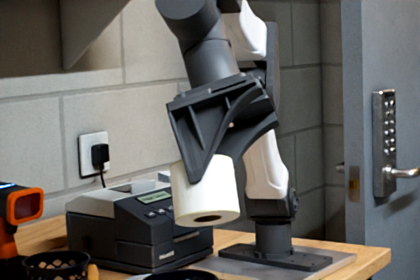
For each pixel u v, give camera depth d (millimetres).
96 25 1527
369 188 1566
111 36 1715
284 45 2371
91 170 1655
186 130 834
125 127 1765
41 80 1545
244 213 2208
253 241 1510
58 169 1593
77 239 1435
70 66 1579
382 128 1551
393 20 1616
